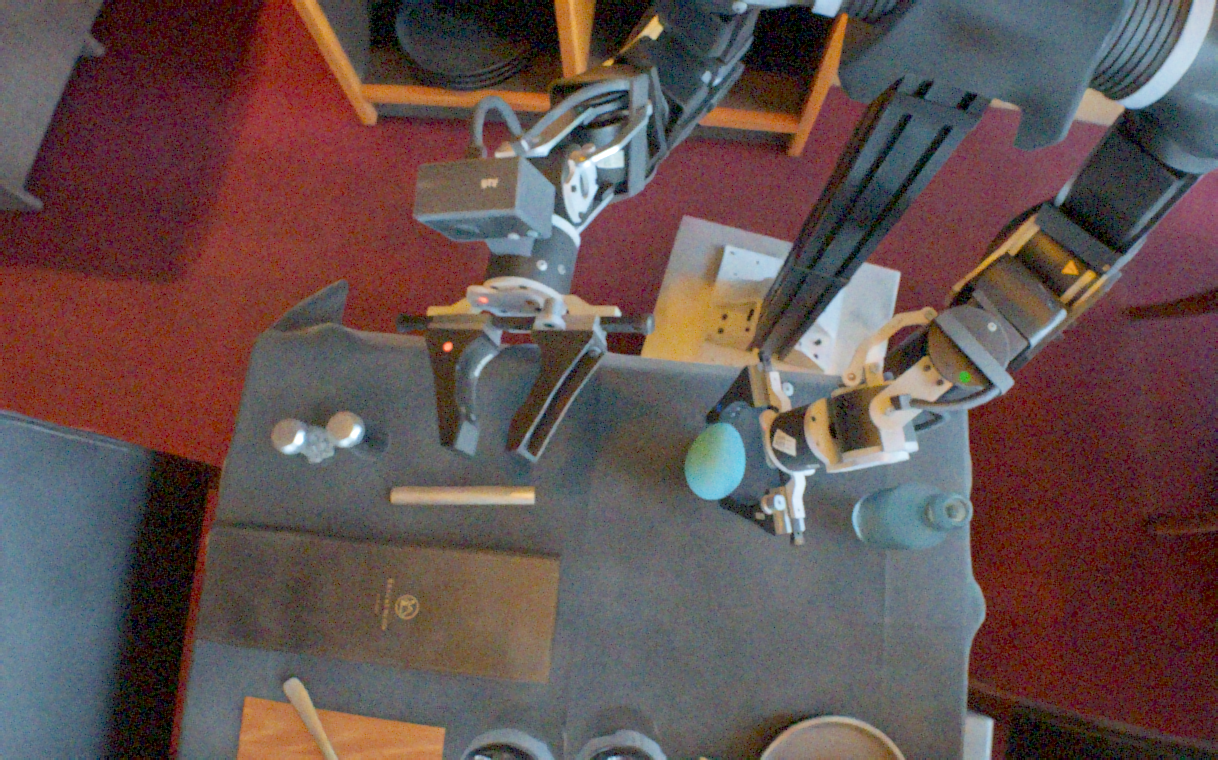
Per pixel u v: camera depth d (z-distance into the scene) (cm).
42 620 59.9
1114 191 42.4
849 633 65.4
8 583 56.4
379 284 155.6
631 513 68.5
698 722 63.4
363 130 166.3
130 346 152.0
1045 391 148.8
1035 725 73.9
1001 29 33.0
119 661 69.7
